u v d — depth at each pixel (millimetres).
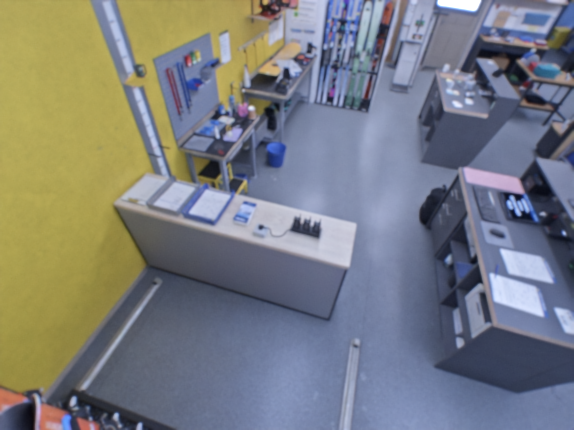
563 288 1780
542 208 2321
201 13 2549
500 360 1864
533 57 5250
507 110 3455
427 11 5399
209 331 2312
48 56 1444
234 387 2043
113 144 1964
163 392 1995
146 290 2533
